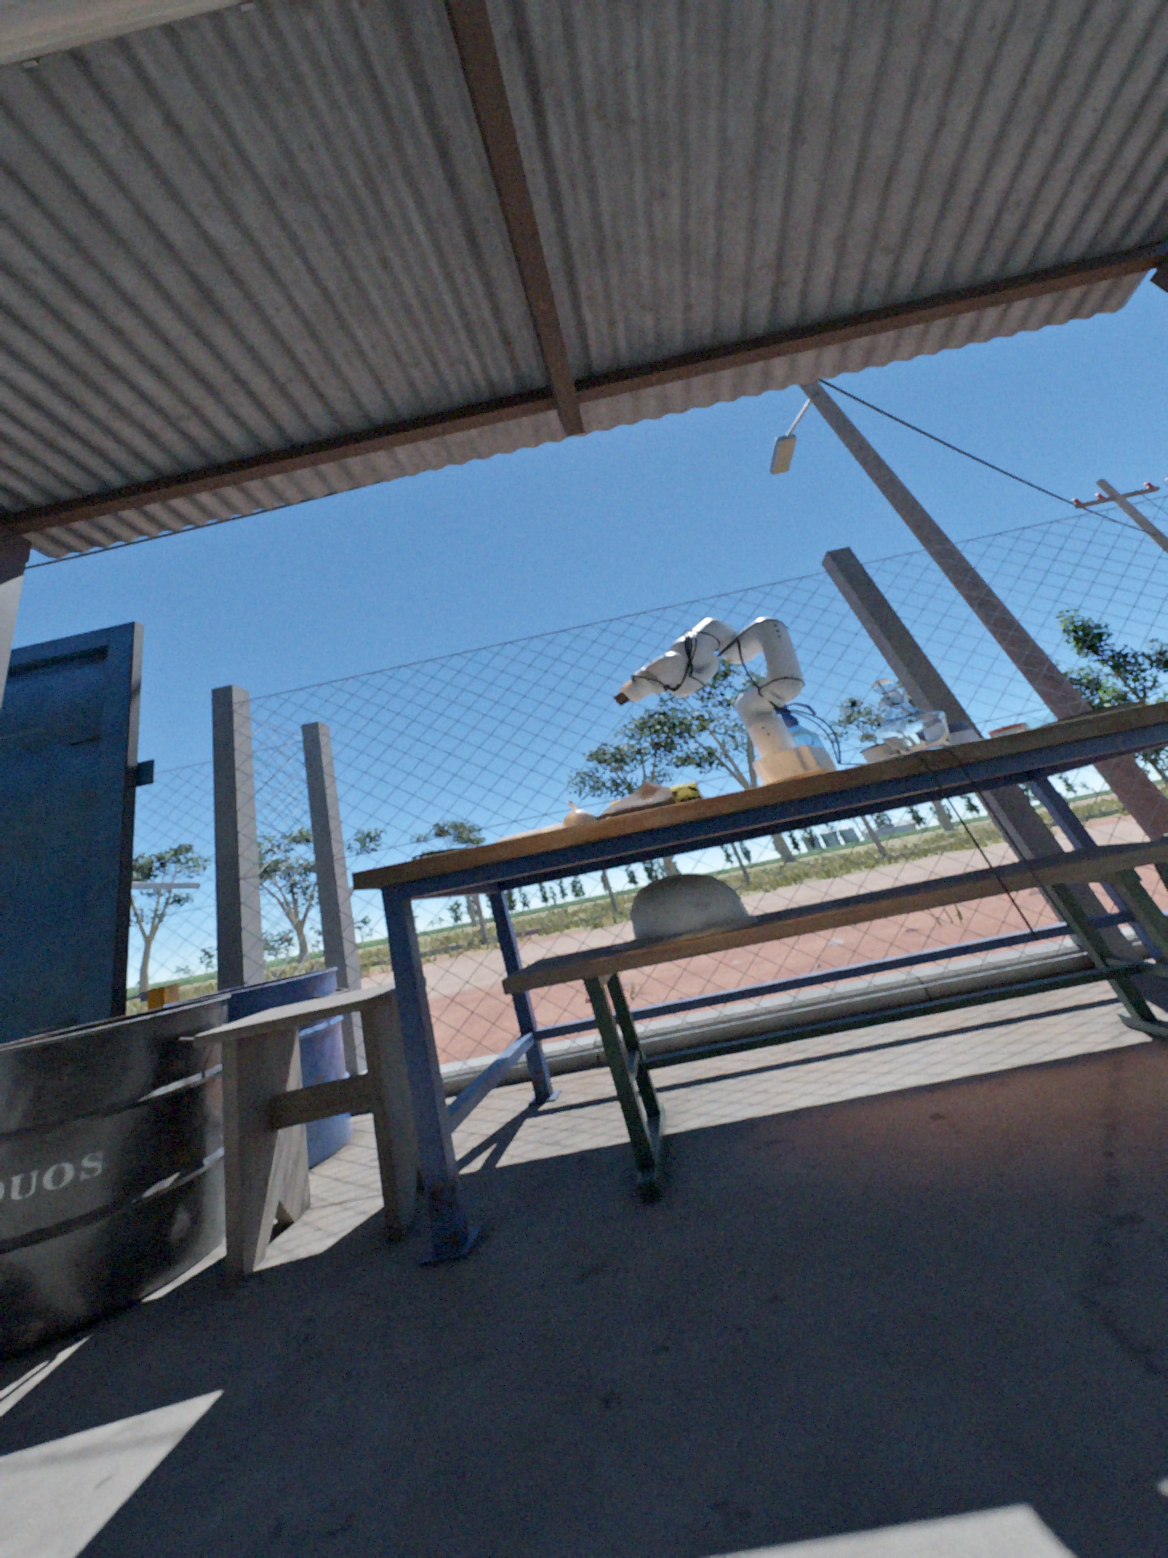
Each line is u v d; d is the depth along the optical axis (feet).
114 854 5.532
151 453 4.785
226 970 5.726
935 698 6.036
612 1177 3.062
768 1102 3.601
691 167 3.686
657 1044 5.137
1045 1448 1.351
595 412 5.261
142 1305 2.765
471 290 4.094
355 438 4.901
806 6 3.088
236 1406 2.001
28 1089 3.005
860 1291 1.937
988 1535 1.210
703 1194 2.720
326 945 7.453
